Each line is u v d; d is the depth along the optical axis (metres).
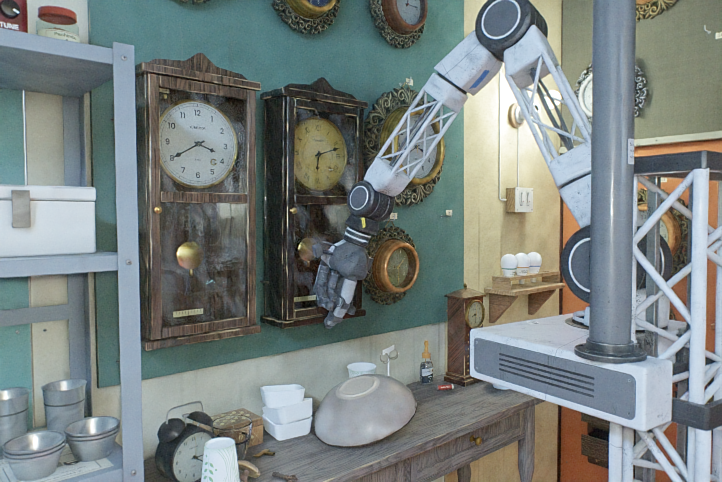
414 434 1.340
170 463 1.016
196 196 1.159
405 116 1.213
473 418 1.444
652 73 2.074
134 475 0.906
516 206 2.071
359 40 1.587
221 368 1.345
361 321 1.622
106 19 1.138
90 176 1.139
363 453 1.233
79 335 1.122
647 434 0.762
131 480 0.903
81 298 1.123
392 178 1.219
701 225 0.706
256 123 1.375
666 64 2.038
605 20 0.717
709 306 1.971
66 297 1.115
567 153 0.982
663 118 2.051
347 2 1.554
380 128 1.604
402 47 1.676
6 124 1.039
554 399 0.794
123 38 1.161
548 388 0.800
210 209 1.280
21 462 0.837
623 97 0.714
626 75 0.713
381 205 1.255
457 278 1.907
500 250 2.090
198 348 1.291
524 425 1.659
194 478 1.063
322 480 1.107
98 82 0.985
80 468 0.893
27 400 0.975
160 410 1.249
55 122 1.093
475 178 1.978
